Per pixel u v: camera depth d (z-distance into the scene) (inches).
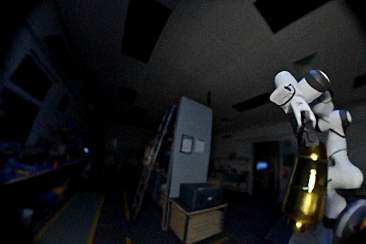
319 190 5.57
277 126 140.23
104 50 62.40
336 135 15.01
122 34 51.64
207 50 61.74
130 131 281.82
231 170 176.48
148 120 218.07
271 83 78.16
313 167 6.59
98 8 35.05
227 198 129.83
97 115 184.26
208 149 87.16
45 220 26.33
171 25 48.01
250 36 47.67
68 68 54.97
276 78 15.01
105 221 47.57
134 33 51.78
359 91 49.76
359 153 53.08
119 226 47.63
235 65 69.52
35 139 43.75
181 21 45.65
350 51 30.67
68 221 34.15
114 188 104.94
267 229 55.22
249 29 44.16
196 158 79.12
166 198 61.88
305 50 43.97
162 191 94.06
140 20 44.48
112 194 88.39
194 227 47.80
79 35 47.53
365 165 46.14
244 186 156.22
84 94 107.16
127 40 56.08
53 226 26.14
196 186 58.40
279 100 12.62
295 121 9.99
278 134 136.35
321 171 6.08
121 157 237.50
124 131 272.71
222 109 136.43
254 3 31.76
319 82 10.09
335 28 26.19
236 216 79.50
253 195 141.02
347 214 3.79
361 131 54.62
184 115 80.72
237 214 83.31
